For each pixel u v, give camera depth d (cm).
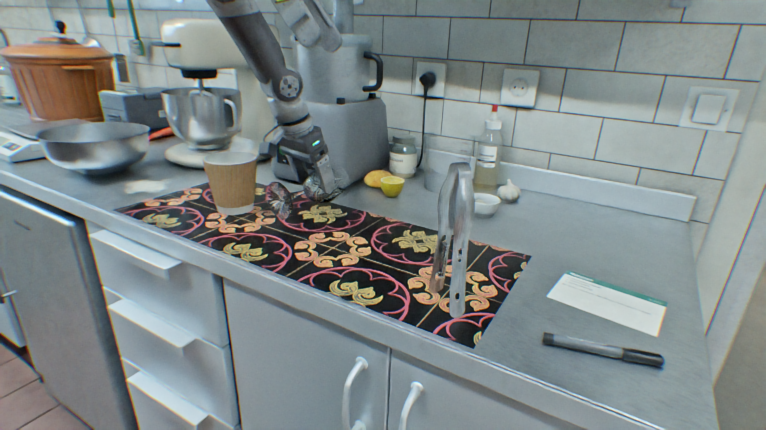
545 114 104.7
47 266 112.7
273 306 70.6
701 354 54.3
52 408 151.0
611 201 102.1
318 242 78.1
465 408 56.8
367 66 104.3
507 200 102.1
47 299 120.8
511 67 105.1
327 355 67.6
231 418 90.5
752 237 92.5
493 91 109.1
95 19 182.1
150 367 102.7
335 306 61.8
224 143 121.8
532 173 109.3
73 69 148.1
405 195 103.8
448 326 57.0
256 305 72.9
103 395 123.2
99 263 98.3
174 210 88.7
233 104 111.2
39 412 149.0
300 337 69.6
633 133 96.7
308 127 83.7
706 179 92.6
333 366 67.8
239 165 83.3
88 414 135.8
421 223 88.6
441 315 59.2
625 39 91.9
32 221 108.0
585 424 47.6
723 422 158.4
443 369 55.5
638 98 94.1
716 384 176.3
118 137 119.2
